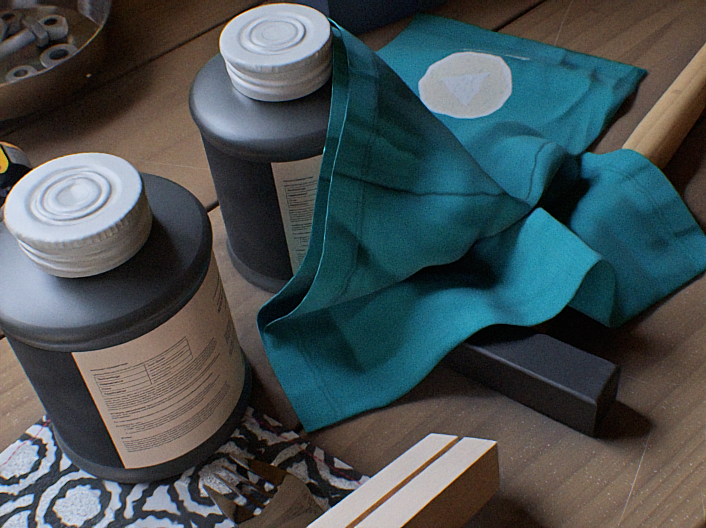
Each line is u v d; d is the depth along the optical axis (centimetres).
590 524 39.2
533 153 48.6
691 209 51.0
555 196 50.3
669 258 47.7
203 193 55.3
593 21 63.7
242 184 44.6
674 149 52.3
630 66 59.6
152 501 41.2
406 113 44.7
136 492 41.5
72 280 35.8
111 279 35.8
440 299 44.1
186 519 40.4
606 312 43.2
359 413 43.8
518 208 45.6
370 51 45.6
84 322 34.8
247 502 40.7
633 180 49.0
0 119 59.7
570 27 63.5
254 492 41.0
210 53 65.2
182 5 69.7
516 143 51.3
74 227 34.6
